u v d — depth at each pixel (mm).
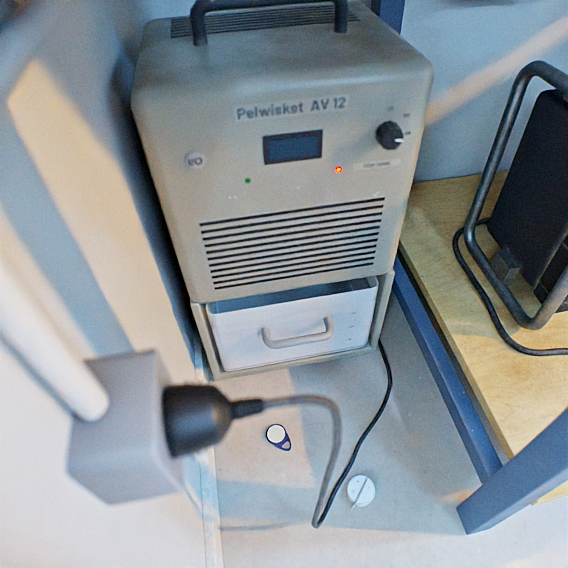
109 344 277
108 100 367
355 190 432
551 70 445
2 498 138
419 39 631
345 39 390
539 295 560
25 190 192
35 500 158
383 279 563
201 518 489
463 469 586
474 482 573
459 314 600
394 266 692
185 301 655
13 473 147
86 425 200
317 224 456
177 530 368
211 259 463
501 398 510
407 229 726
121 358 226
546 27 649
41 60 229
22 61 166
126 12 509
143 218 443
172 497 372
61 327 209
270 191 413
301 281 521
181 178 383
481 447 488
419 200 780
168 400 221
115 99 394
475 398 659
